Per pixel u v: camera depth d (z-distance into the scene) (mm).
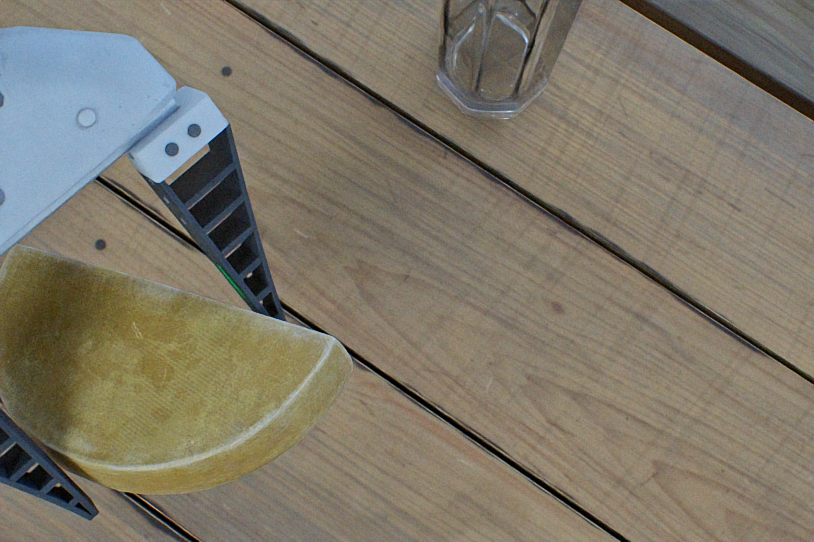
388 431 562
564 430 562
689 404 565
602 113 599
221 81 603
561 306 576
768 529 552
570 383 568
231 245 391
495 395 566
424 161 593
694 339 573
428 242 584
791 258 582
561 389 567
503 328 574
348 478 557
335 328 574
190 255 582
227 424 383
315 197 589
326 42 608
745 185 590
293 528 552
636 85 603
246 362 393
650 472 558
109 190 590
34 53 340
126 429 389
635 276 580
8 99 339
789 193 589
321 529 552
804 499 555
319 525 552
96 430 391
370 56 606
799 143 596
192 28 610
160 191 382
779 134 597
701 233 585
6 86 338
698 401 566
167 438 385
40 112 344
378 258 582
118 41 355
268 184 591
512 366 570
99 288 419
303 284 579
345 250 583
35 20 611
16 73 338
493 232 585
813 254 582
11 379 409
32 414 400
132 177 592
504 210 588
